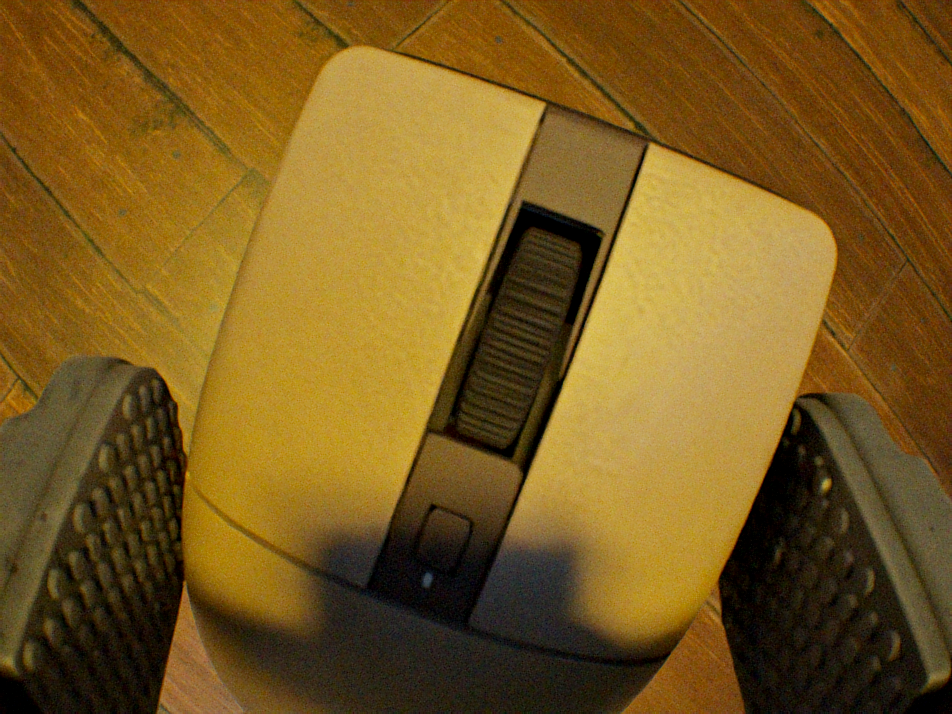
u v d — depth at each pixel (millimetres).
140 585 83
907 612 61
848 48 294
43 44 243
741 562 101
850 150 291
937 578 62
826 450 81
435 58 266
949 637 57
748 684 92
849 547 73
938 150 300
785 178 286
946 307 297
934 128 300
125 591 77
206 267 252
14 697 52
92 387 77
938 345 296
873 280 291
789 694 80
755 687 90
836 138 290
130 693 75
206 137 253
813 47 291
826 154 289
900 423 291
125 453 78
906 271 294
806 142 288
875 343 290
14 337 241
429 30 266
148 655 84
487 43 269
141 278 249
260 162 256
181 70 252
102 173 247
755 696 90
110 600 72
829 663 73
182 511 100
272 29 257
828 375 286
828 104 290
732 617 102
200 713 247
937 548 66
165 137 251
